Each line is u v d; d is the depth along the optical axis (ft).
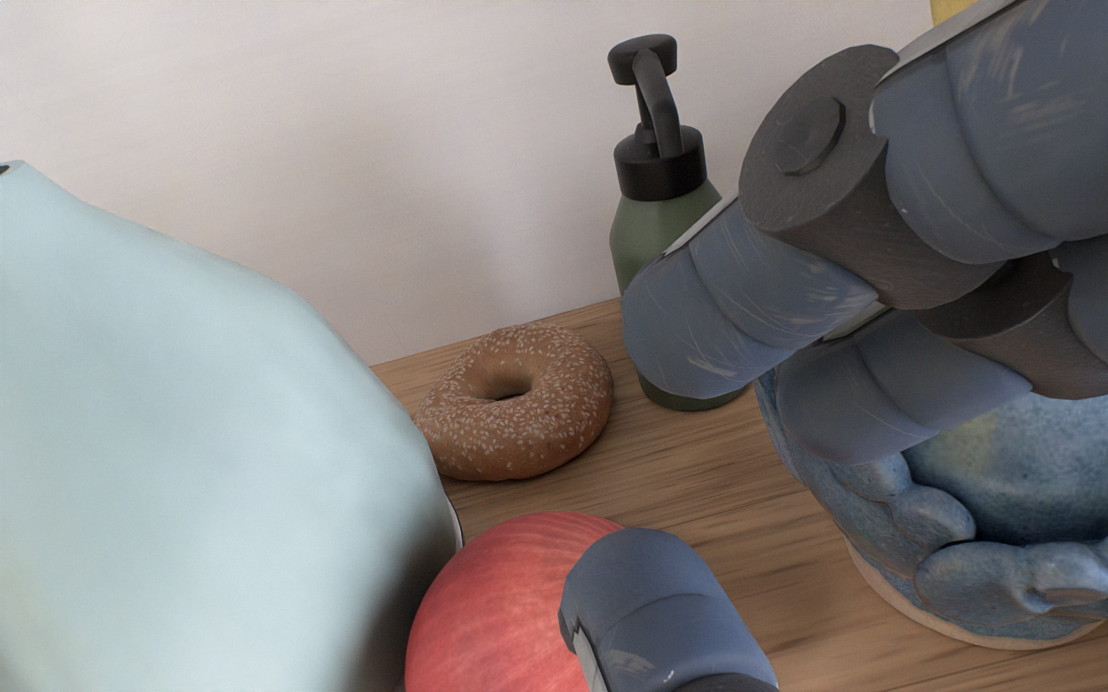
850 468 0.514
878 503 0.522
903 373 0.227
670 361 0.220
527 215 1.137
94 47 0.931
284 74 0.978
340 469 0.549
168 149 1.012
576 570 0.263
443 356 1.209
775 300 0.193
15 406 0.440
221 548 0.478
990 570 0.466
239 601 0.486
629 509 0.839
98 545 0.442
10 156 0.990
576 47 1.007
